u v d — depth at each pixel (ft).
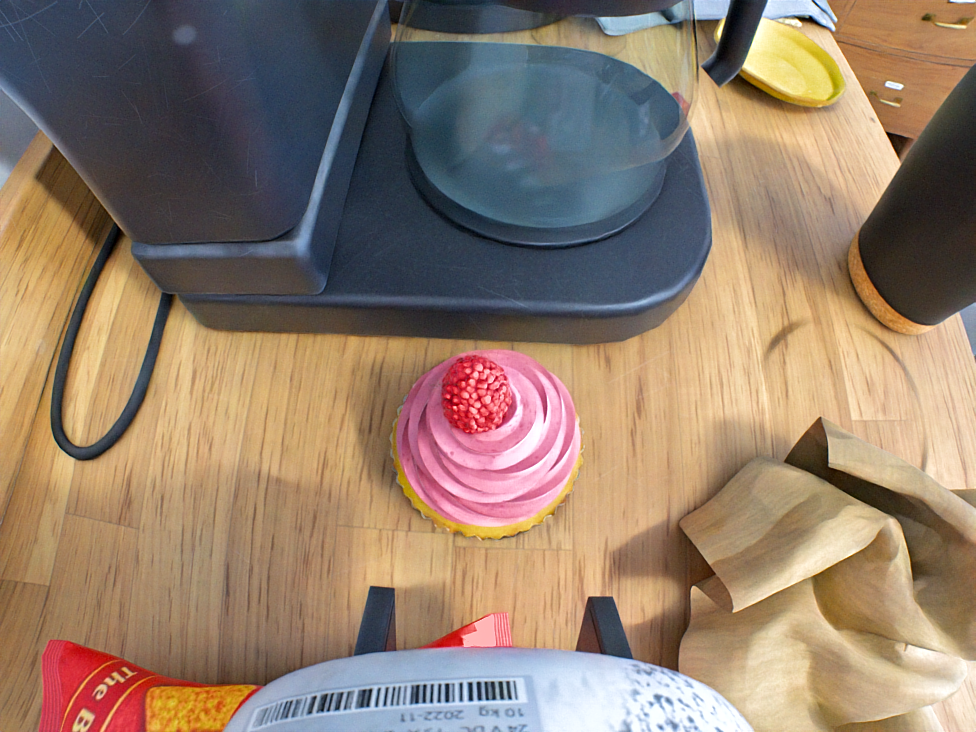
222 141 0.414
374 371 0.756
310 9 0.476
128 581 0.615
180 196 0.474
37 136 0.693
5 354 0.635
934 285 0.663
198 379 0.741
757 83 0.985
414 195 0.733
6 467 0.638
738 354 0.784
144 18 0.292
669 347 0.784
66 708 0.422
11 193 0.642
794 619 0.505
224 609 0.614
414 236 0.705
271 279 0.616
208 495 0.674
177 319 0.779
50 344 0.732
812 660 0.500
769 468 0.639
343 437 0.716
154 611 0.602
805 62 1.079
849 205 0.926
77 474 0.670
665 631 0.625
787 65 1.090
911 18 3.641
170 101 0.364
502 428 0.506
